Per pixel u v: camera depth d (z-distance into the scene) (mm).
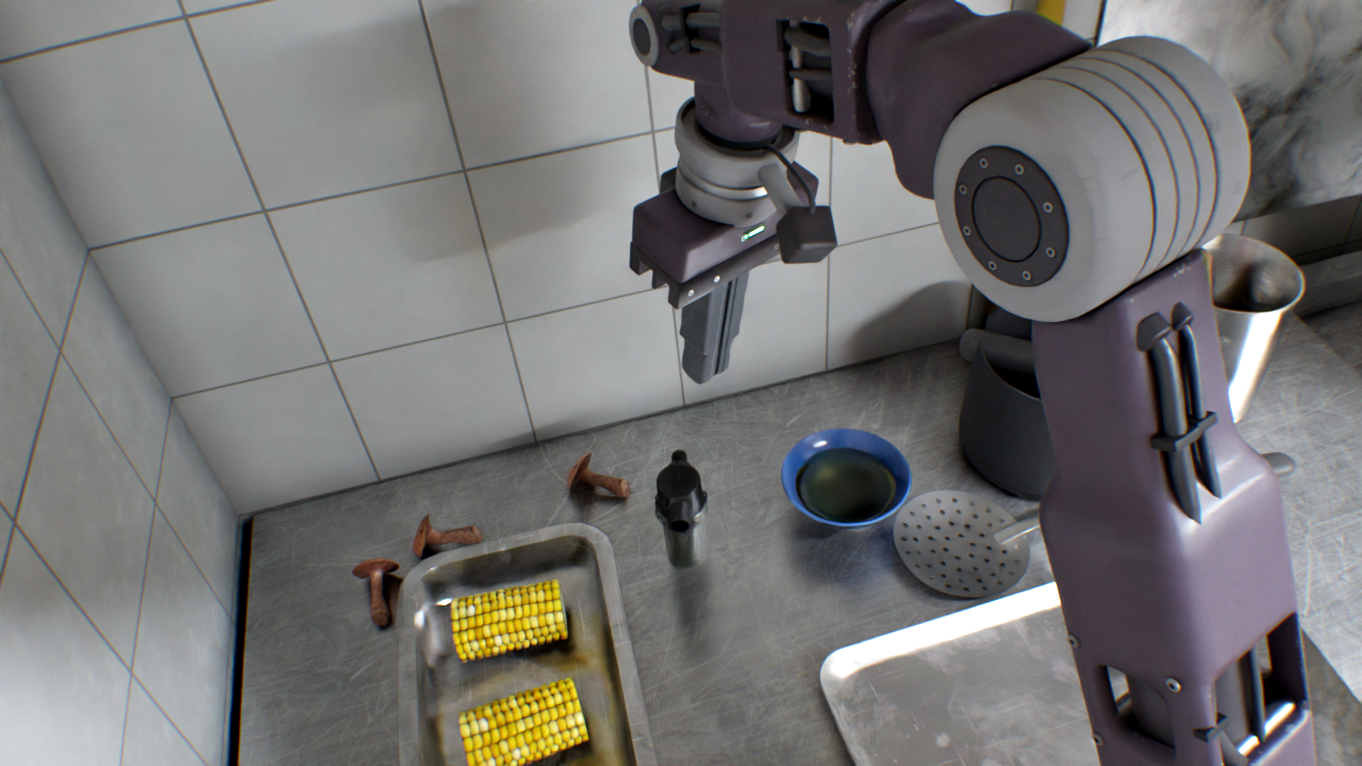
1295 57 919
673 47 465
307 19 690
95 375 717
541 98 768
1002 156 302
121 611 672
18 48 650
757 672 796
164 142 718
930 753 736
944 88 322
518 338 907
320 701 810
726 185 564
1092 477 346
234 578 906
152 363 830
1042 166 293
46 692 551
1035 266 309
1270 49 906
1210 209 304
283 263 803
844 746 748
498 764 726
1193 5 856
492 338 900
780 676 792
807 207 529
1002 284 327
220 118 718
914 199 920
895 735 748
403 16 705
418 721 747
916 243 955
